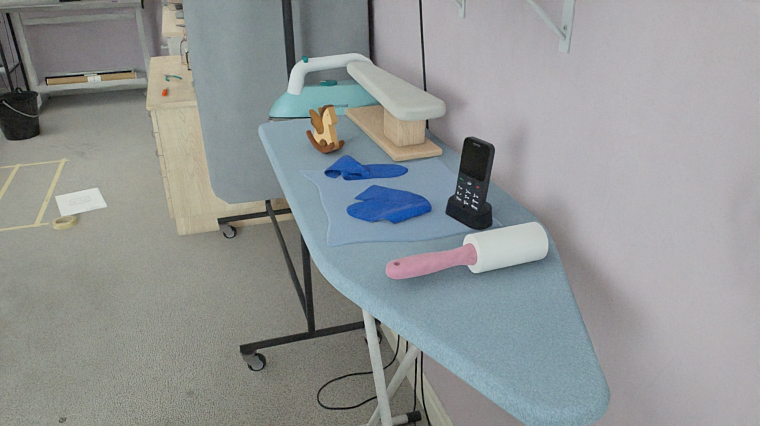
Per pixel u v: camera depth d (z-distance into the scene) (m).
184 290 2.385
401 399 1.833
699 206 0.694
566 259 0.974
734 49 0.619
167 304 2.300
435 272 0.810
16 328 2.179
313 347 2.059
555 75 0.928
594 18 0.821
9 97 4.117
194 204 2.751
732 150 0.640
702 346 0.721
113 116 4.490
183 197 2.722
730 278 0.667
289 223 2.889
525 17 0.985
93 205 3.100
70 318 2.229
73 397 1.861
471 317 0.719
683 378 0.759
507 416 1.276
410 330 0.710
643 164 0.772
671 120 0.715
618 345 0.876
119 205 3.099
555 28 0.872
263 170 1.804
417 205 0.957
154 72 3.019
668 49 0.704
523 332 0.692
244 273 2.491
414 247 0.871
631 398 0.865
